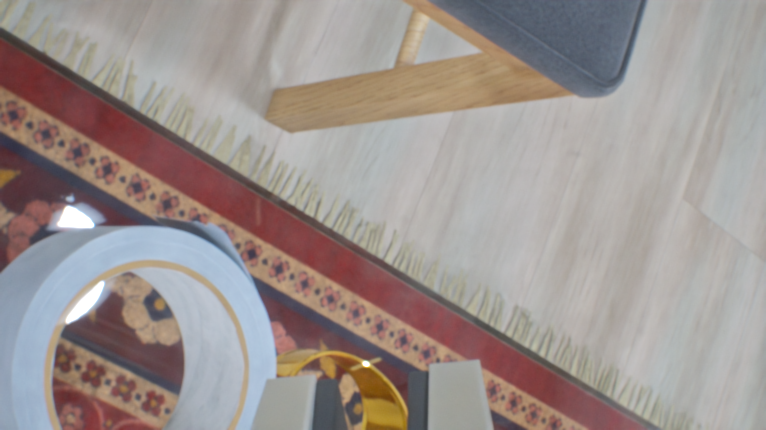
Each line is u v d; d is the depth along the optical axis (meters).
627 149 1.840
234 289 0.564
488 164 1.703
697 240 1.920
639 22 1.168
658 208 1.875
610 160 1.822
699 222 1.922
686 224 1.907
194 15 1.471
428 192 1.650
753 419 1.993
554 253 1.766
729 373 1.961
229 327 0.567
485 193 1.700
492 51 1.185
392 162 1.620
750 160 1.986
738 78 1.971
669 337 1.889
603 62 1.138
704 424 1.932
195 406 0.588
